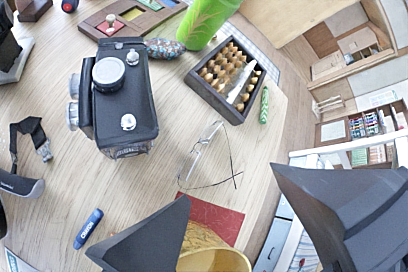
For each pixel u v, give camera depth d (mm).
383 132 1139
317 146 2094
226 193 267
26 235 66
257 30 2008
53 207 115
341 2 987
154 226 74
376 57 1240
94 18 173
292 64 2390
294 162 1547
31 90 115
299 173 56
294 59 2538
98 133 106
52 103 140
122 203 176
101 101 113
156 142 222
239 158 299
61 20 142
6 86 77
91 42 183
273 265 950
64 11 137
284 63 2191
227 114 281
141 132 127
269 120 376
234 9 194
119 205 173
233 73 307
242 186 289
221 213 252
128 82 131
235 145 300
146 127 130
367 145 884
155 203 201
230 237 250
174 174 226
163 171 218
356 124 1618
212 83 271
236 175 286
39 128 123
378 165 1082
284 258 930
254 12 1791
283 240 1066
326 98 2457
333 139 1866
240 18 1846
